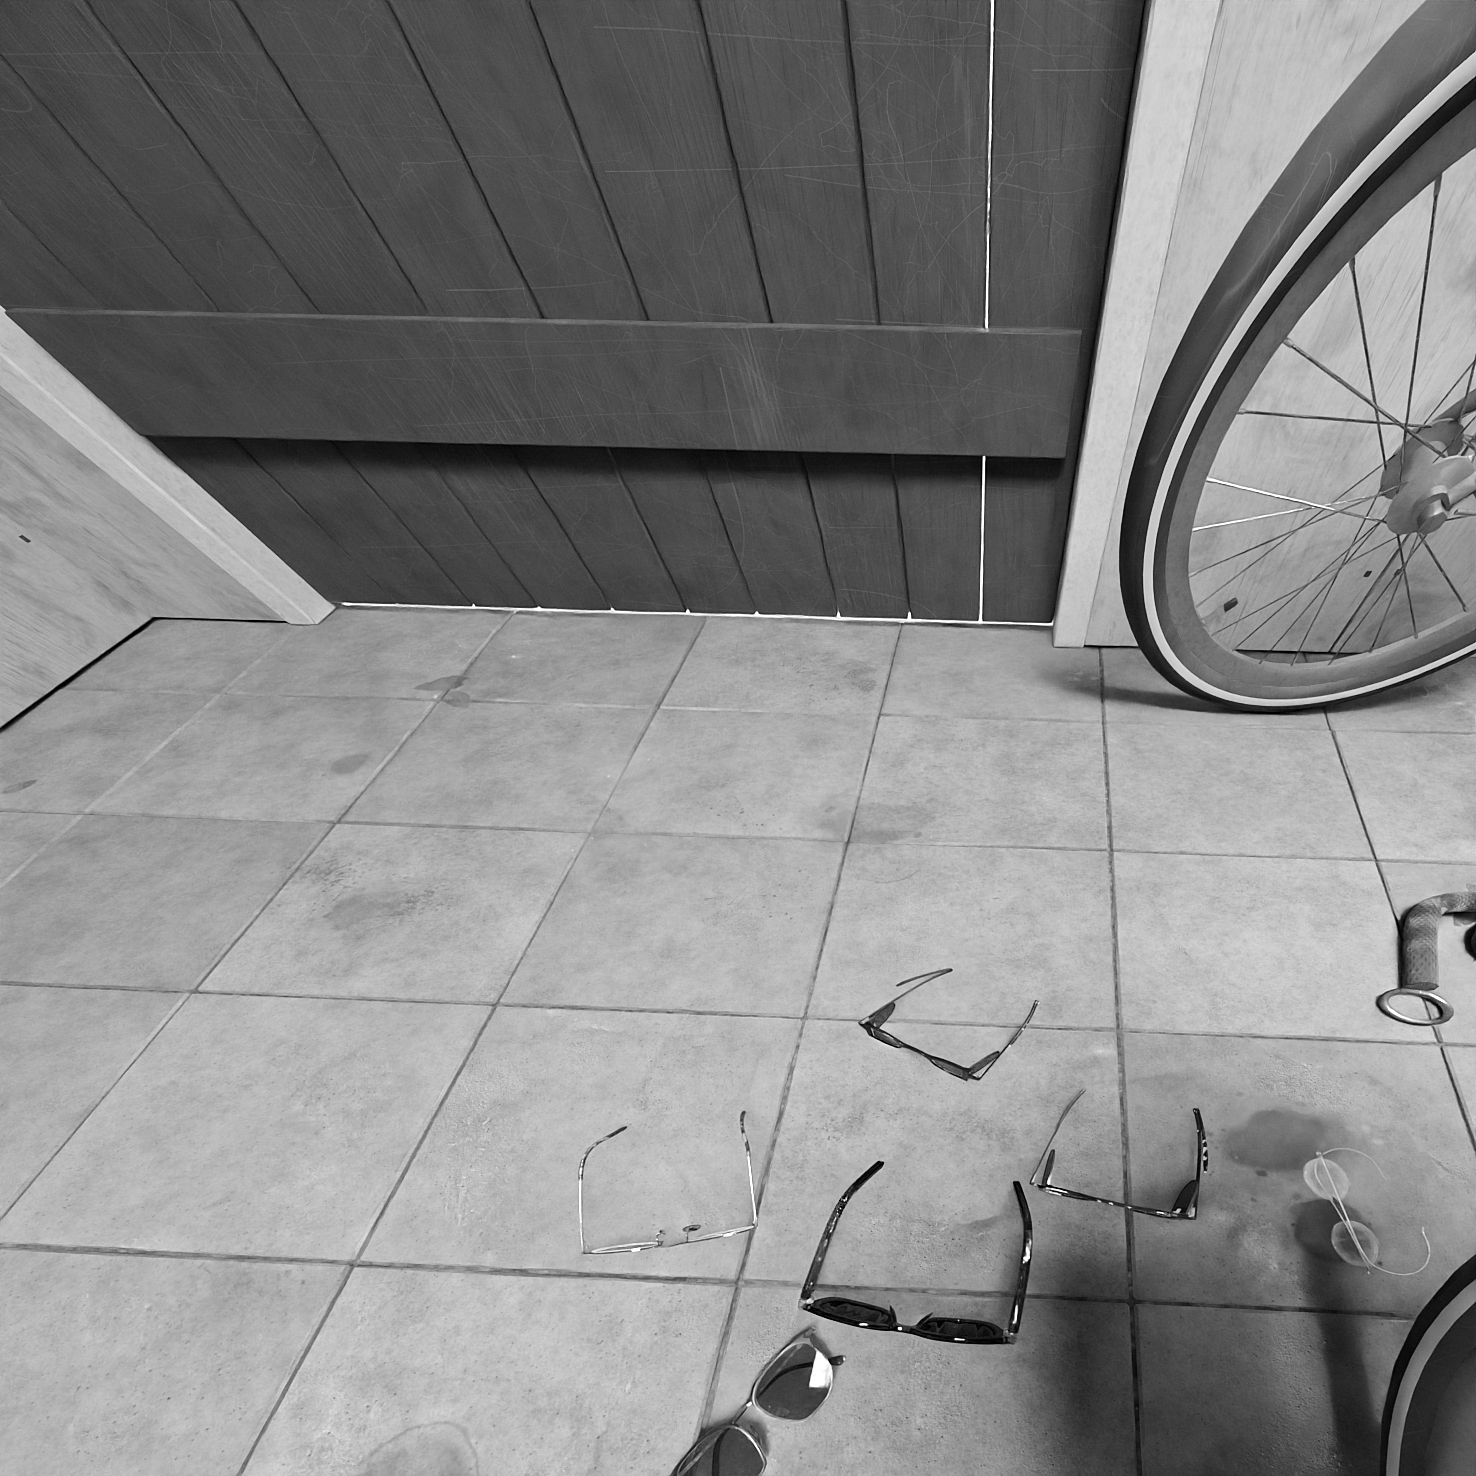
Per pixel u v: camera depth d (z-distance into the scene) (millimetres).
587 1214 413
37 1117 445
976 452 576
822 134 411
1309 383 500
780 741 662
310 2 372
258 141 424
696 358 518
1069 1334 378
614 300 494
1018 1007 496
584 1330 377
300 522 680
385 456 612
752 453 595
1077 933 534
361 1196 418
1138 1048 477
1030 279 472
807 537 671
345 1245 402
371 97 405
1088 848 586
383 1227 408
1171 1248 403
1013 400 536
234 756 646
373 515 669
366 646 750
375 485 639
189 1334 376
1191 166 397
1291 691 651
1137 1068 469
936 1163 431
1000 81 388
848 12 368
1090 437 541
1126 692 709
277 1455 345
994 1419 356
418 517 669
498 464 614
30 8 379
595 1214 413
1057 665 736
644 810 608
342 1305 384
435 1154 433
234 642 753
